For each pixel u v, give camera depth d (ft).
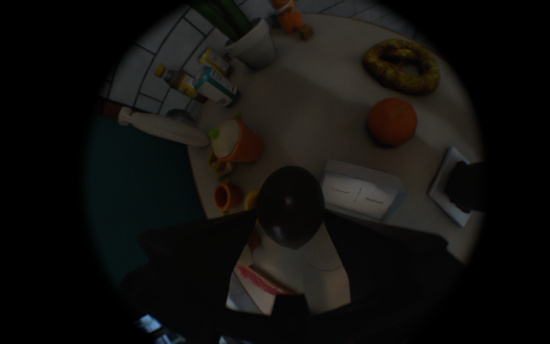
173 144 1.277
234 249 0.216
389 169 0.426
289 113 0.653
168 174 1.014
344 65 0.510
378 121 0.343
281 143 0.664
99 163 0.395
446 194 0.267
